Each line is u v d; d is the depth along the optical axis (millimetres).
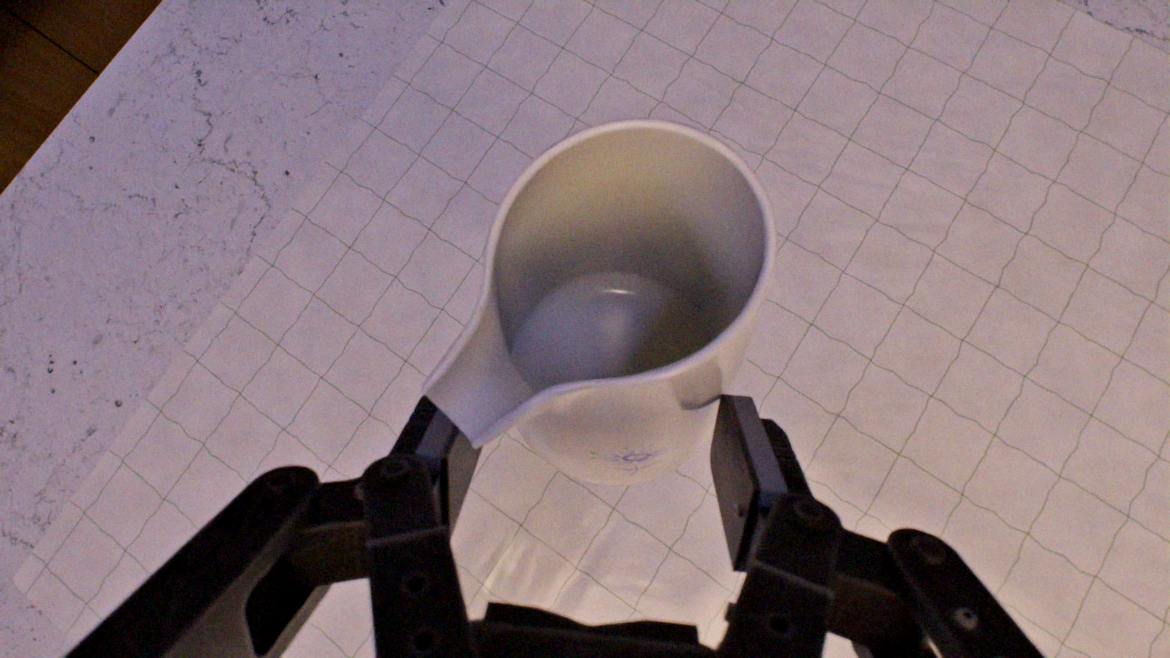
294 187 559
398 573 82
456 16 580
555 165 133
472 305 519
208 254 553
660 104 541
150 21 615
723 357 117
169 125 586
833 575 92
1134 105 501
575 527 474
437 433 121
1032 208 491
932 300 484
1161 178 487
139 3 1226
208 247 555
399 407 506
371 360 517
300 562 104
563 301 240
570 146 128
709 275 186
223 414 519
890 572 97
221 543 91
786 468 124
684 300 232
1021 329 472
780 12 550
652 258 212
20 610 501
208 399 522
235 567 87
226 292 543
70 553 506
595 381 111
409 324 520
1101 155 495
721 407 145
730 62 543
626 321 238
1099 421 454
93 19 1168
